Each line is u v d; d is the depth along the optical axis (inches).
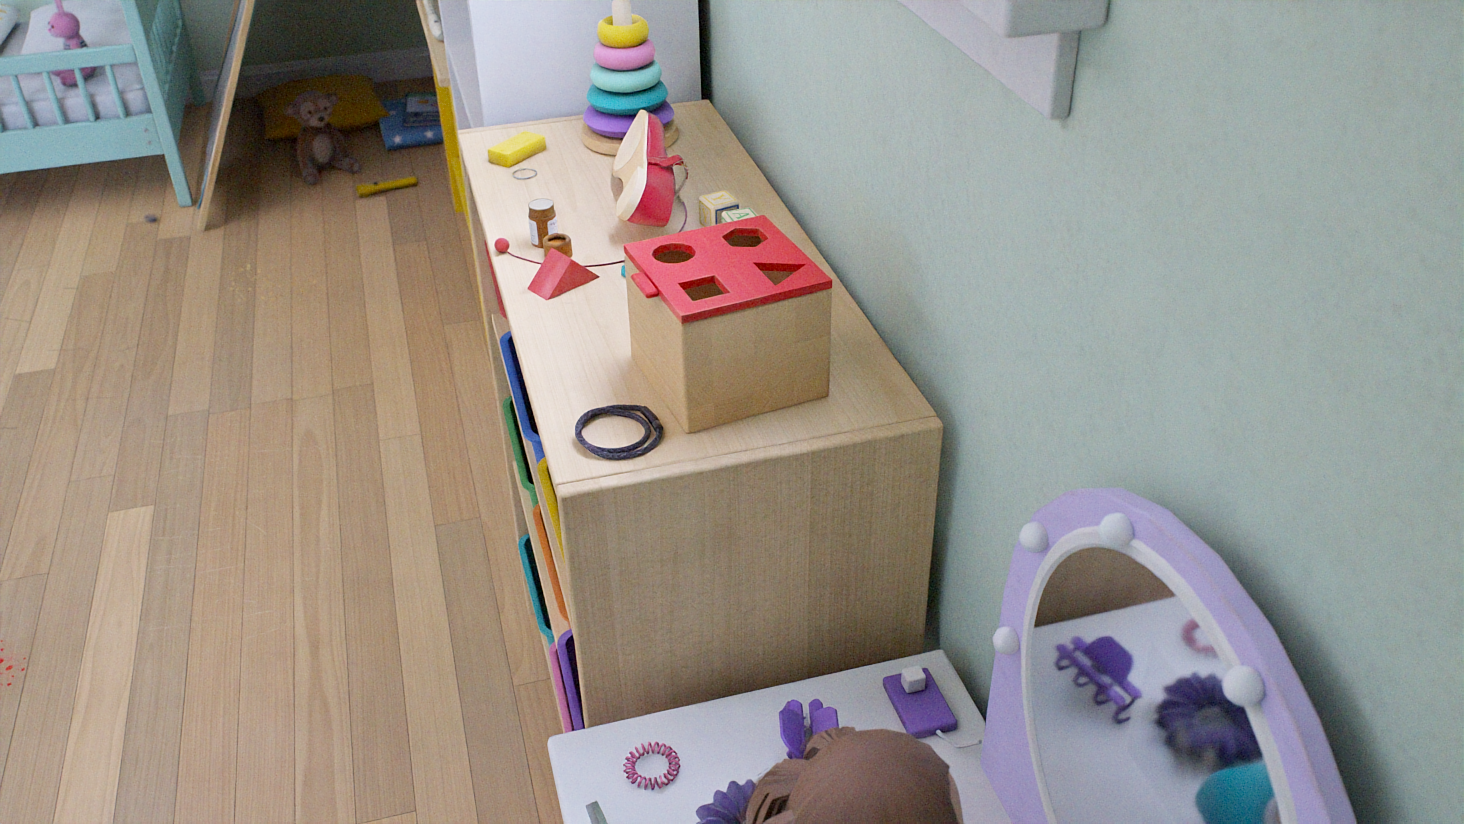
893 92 45.80
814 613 47.91
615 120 62.79
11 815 73.01
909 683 45.57
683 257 46.70
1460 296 22.34
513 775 74.59
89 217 135.48
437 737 77.02
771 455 43.28
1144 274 31.97
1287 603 28.62
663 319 43.40
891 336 50.30
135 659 82.80
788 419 44.91
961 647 48.72
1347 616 26.72
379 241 129.66
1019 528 41.77
